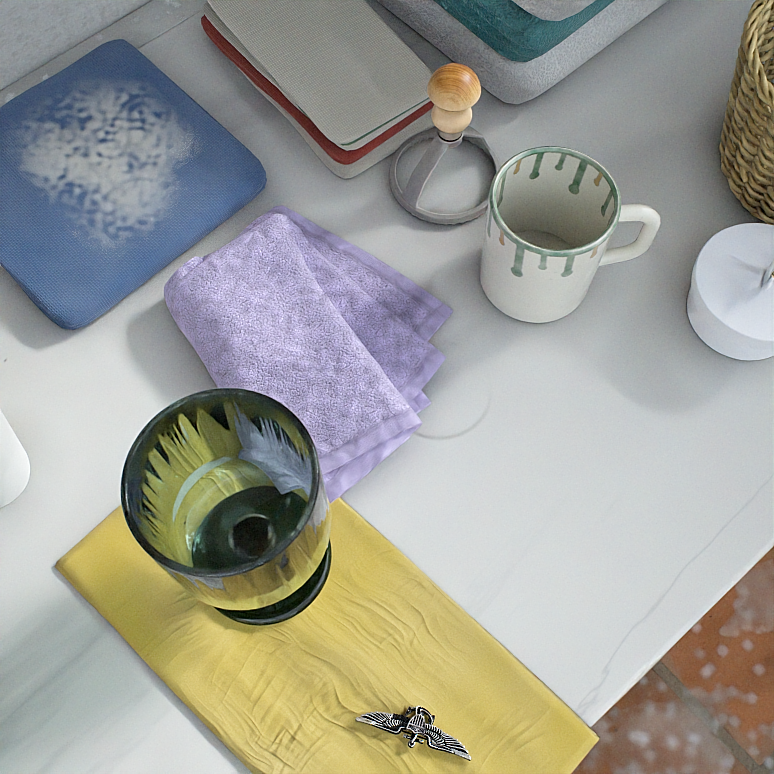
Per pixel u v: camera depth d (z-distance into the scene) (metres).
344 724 0.550
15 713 0.554
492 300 0.657
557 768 0.539
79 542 0.592
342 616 0.574
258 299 0.625
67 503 0.606
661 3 0.755
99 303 0.646
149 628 0.570
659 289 0.670
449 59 0.755
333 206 0.698
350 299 0.644
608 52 0.759
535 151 0.601
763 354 0.635
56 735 0.549
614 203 0.587
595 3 0.682
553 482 0.612
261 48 0.702
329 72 0.693
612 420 0.630
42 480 0.612
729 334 0.612
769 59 0.701
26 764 0.543
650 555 0.593
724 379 0.642
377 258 0.680
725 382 0.641
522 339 0.654
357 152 0.697
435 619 0.573
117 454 0.620
